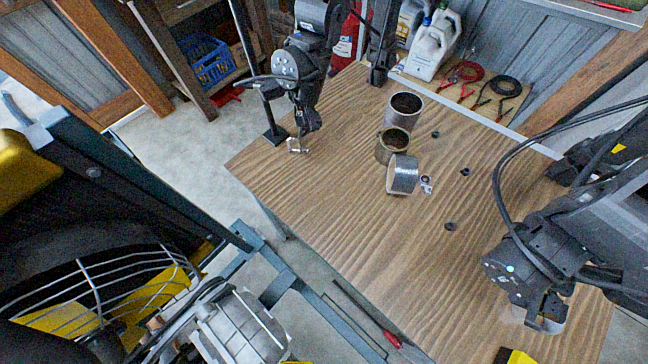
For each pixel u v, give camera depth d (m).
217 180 1.519
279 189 0.591
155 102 1.699
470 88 1.385
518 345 0.420
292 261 1.257
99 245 0.386
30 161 0.297
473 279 0.474
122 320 0.462
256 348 0.365
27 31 1.242
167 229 0.575
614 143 0.281
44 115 0.315
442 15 1.327
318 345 1.076
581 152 0.466
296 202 0.572
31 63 1.328
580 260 0.239
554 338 0.422
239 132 1.702
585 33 1.077
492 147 0.621
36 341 0.255
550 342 0.420
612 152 0.419
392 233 0.526
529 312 0.311
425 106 0.700
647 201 0.201
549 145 1.337
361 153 0.631
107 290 0.540
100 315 0.359
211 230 0.737
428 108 0.696
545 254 0.246
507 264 0.259
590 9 0.764
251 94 1.885
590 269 0.283
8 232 0.336
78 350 0.282
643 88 0.892
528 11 1.222
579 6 0.775
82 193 0.378
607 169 0.448
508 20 1.296
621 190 0.200
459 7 1.401
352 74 0.783
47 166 0.314
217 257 1.286
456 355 0.417
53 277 0.426
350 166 0.614
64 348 0.272
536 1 0.818
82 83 1.529
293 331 1.106
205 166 1.575
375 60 0.592
